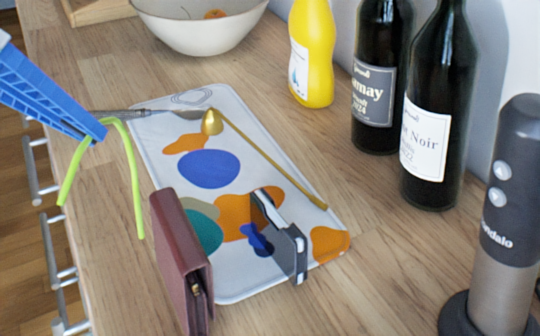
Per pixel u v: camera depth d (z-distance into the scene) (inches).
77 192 26.56
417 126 24.02
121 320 20.53
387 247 23.66
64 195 15.31
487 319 18.51
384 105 27.61
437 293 21.63
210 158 28.67
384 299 21.38
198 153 29.03
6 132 83.94
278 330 20.20
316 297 21.44
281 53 39.21
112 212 25.40
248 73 36.69
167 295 21.49
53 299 58.10
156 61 38.08
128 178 27.46
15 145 81.14
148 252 23.36
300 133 30.84
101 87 35.04
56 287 34.28
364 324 20.43
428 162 24.29
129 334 20.03
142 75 36.39
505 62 24.89
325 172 27.94
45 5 46.60
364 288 21.82
